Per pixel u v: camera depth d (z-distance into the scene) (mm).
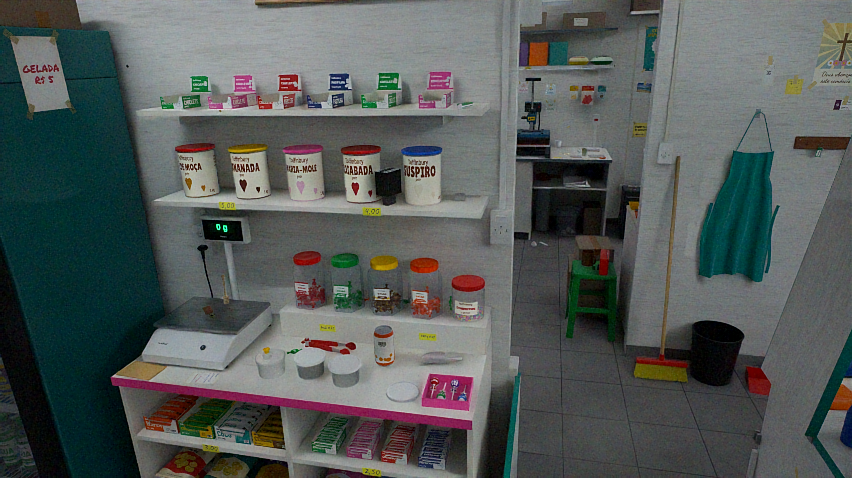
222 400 1938
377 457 1689
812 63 2744
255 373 1721
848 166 1582
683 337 3355
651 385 3143
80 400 1806
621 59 5544
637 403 2986
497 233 1783
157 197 2083
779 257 3080
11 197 1539
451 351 1816
